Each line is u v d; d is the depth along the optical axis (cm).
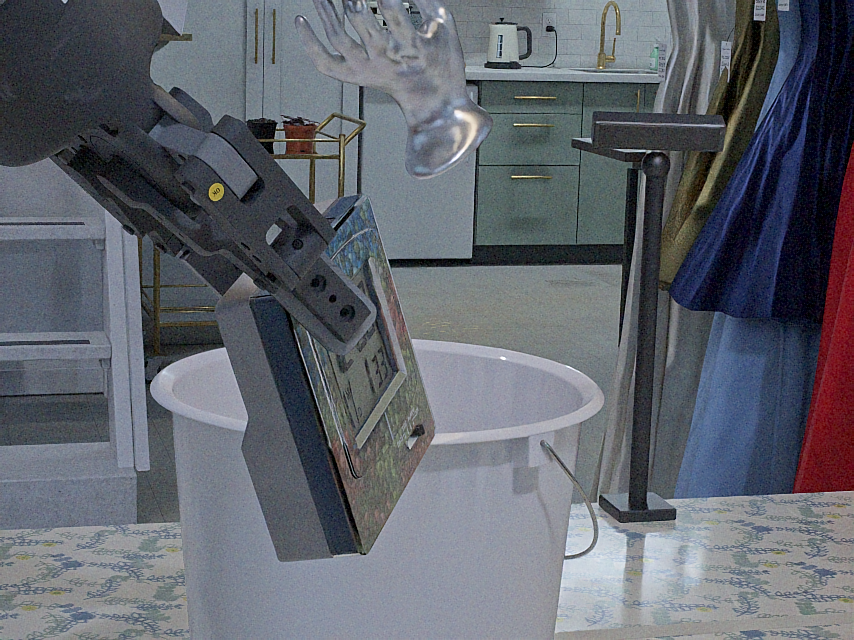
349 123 800.1
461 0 865.1
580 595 150.4
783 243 298.2
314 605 100.0
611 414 369.3
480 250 837.8
